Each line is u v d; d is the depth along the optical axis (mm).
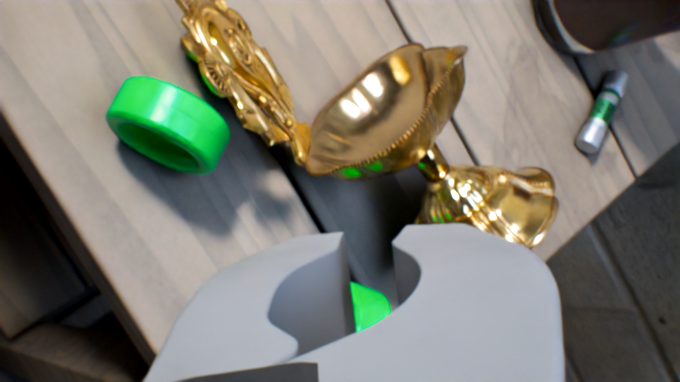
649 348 781
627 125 539
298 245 205
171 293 390
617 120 535
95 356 636
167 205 394
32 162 371
